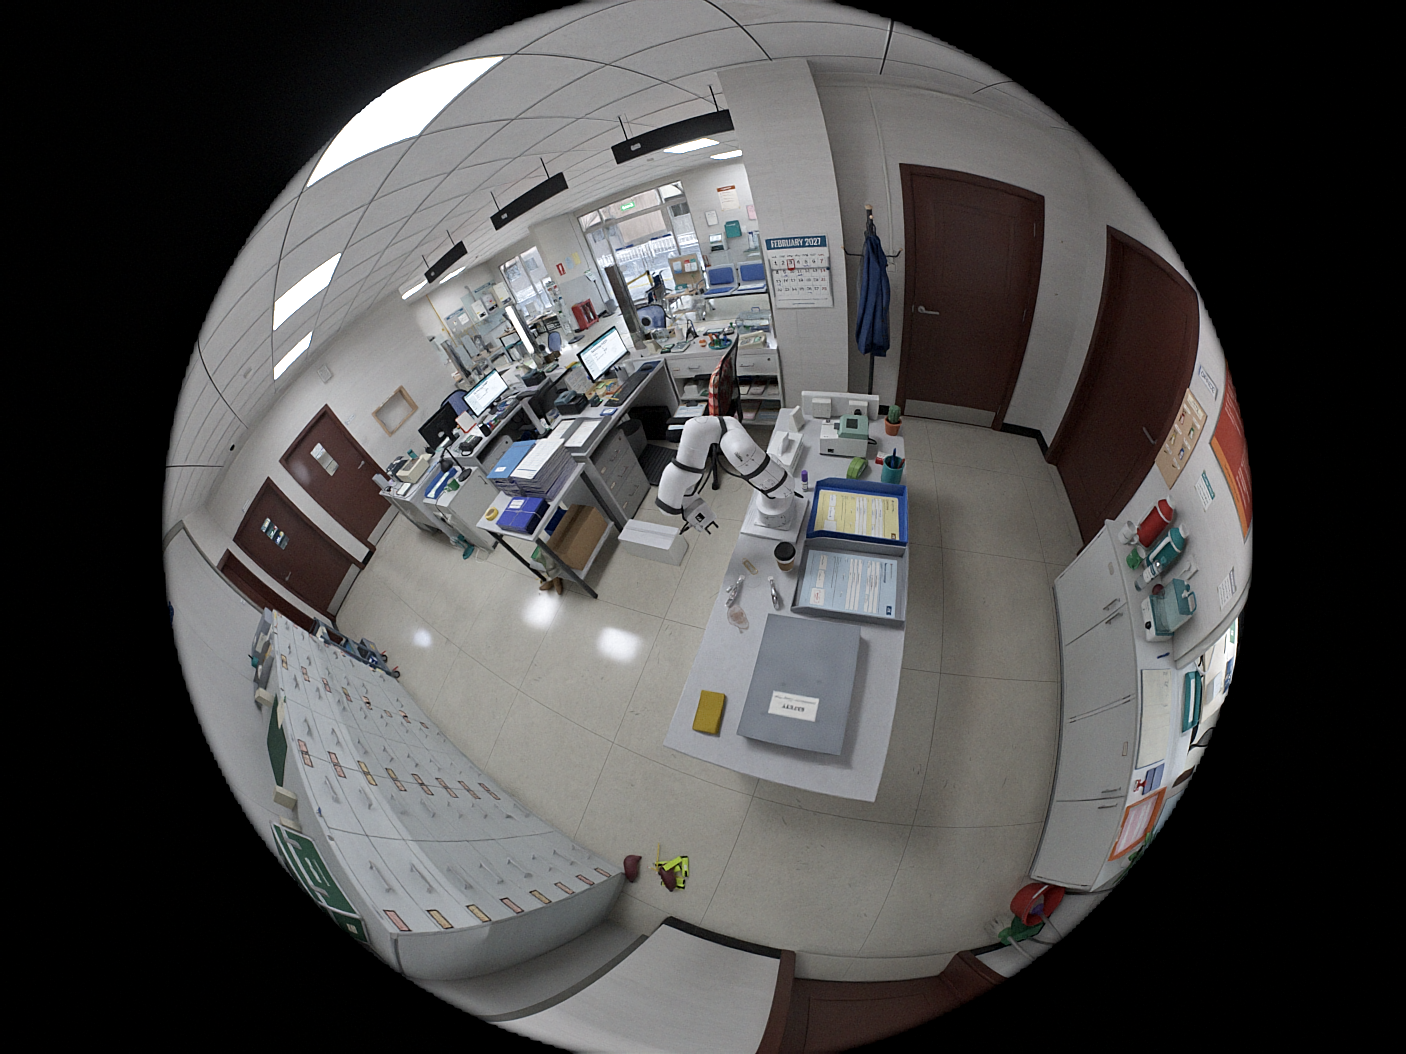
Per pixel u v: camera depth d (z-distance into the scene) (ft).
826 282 5.603
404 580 9.641
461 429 9.189
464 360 11.429
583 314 20.843
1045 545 5.260
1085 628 3.291
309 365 6.782
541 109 2.239
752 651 3.162
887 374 7.799
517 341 26.821
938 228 4.311
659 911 3.195
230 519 4.144
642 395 9.510
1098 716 2.288
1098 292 2.765
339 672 4.222
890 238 4.975
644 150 4.423
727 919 2.983
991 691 4.172
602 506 7.180
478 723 5.890
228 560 3.549
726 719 2.815
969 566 5.627
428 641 7.636
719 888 3.388
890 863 3.041
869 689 2.659
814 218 4.589
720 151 10.017
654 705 5.602
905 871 2.864
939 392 7.508
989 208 3.317
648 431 10.107
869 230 3.977
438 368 13.357
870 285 4.705
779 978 1.633
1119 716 1.824
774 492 3.072
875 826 3.521
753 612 3.409
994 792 3.135
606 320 22.094
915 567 5.972
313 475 8.434
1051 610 4.489
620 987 1.179
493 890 1.796
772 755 2.524
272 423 5.761
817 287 5.762
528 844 3.219
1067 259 3.023
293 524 7.652
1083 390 4.427
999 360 5.989
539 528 5.496
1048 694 3.673
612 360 8.167
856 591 3.240
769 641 2.941
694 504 3.231
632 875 3.547
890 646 2.836
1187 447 1.359
